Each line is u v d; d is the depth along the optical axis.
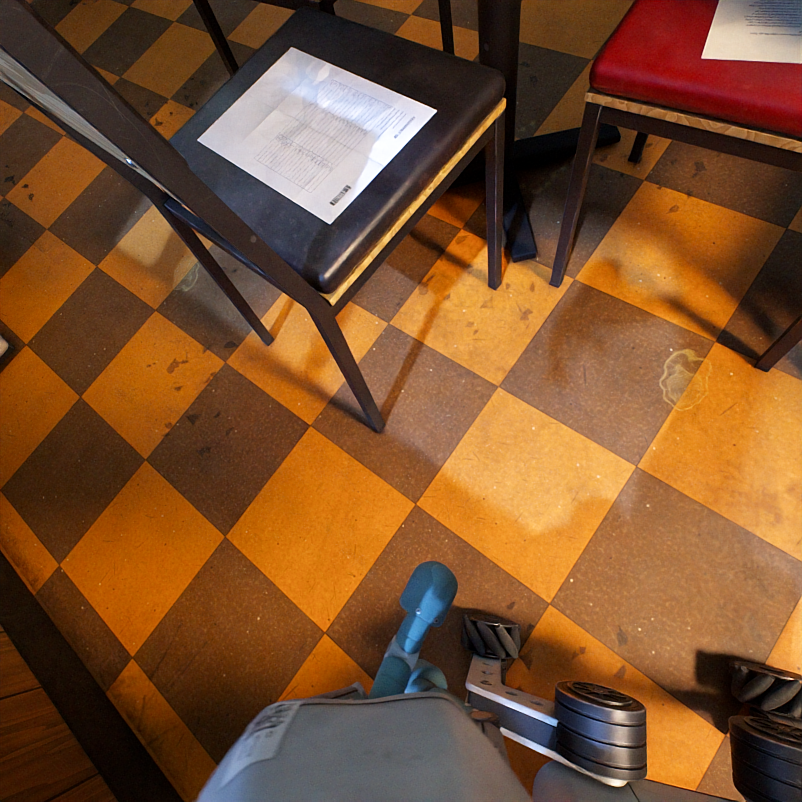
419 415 0.928
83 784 0.708
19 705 0.753
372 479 0.906
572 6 1.210
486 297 0.983
